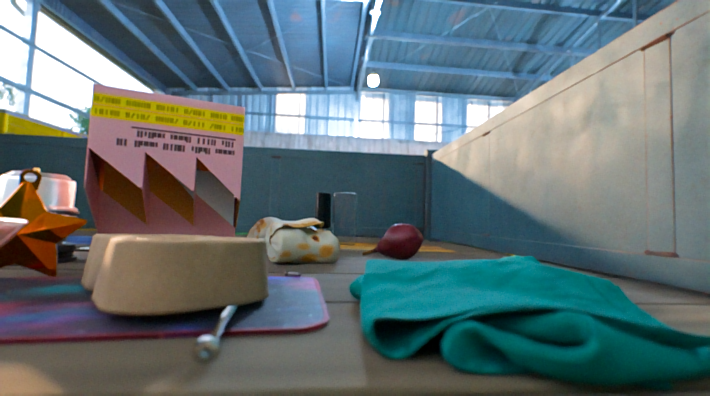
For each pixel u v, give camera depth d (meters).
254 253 0.248
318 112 8.729
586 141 0.522
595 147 0.503
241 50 6.584
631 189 0.440
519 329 0.169
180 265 0.210
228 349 0.176
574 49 7.353
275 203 1.279
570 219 0.550
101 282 0.221
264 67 7.548
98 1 4.917
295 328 0.204
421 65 7.991
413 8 6.383
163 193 0.542
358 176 1.319
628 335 0.151
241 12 5.531
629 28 6.825
